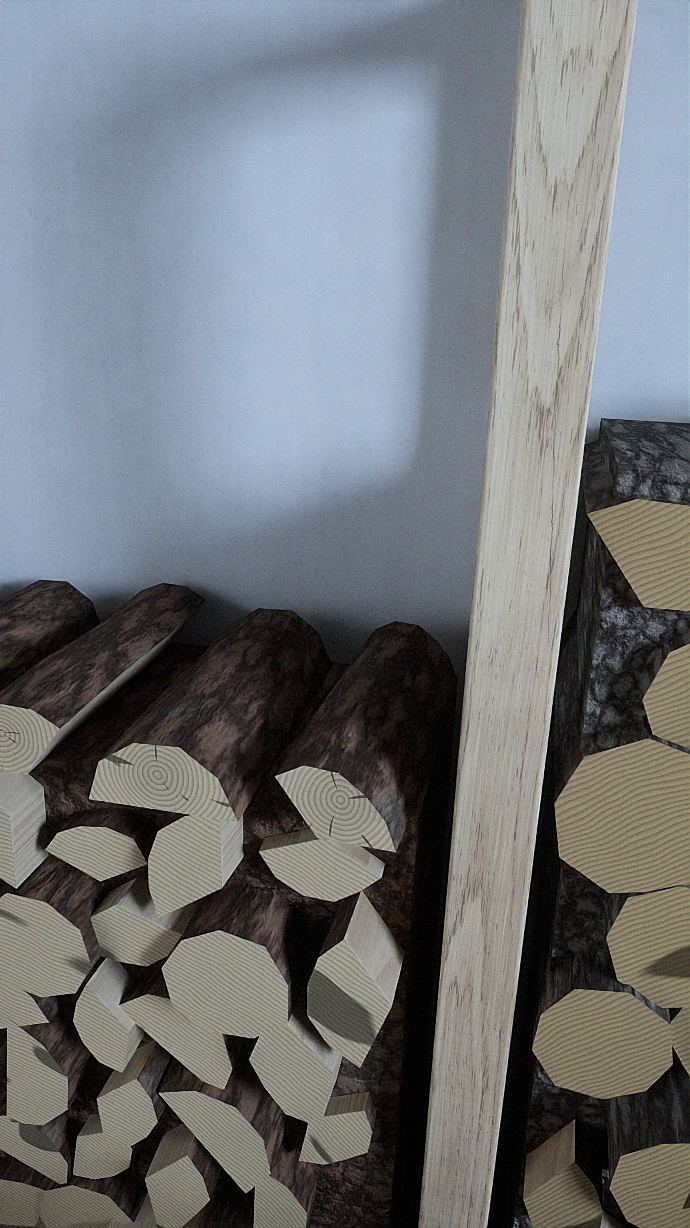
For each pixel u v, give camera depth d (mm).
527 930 1067
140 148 872
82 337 951
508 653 576
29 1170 911
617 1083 669
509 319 509
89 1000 769
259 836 722
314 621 998
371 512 940
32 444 1008
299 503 956
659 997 646
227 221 876
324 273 871
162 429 965
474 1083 701
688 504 553
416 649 859
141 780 666
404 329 871
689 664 573
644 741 586
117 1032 774
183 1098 781
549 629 564
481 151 803
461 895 646
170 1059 824
